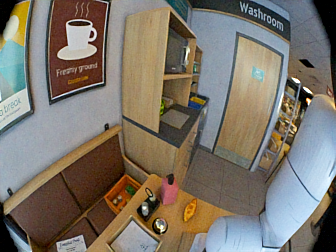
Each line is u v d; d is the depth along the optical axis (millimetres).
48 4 149
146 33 607
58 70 364
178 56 820
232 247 122
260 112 1491
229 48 1501
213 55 1695
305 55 849
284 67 979
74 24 347
